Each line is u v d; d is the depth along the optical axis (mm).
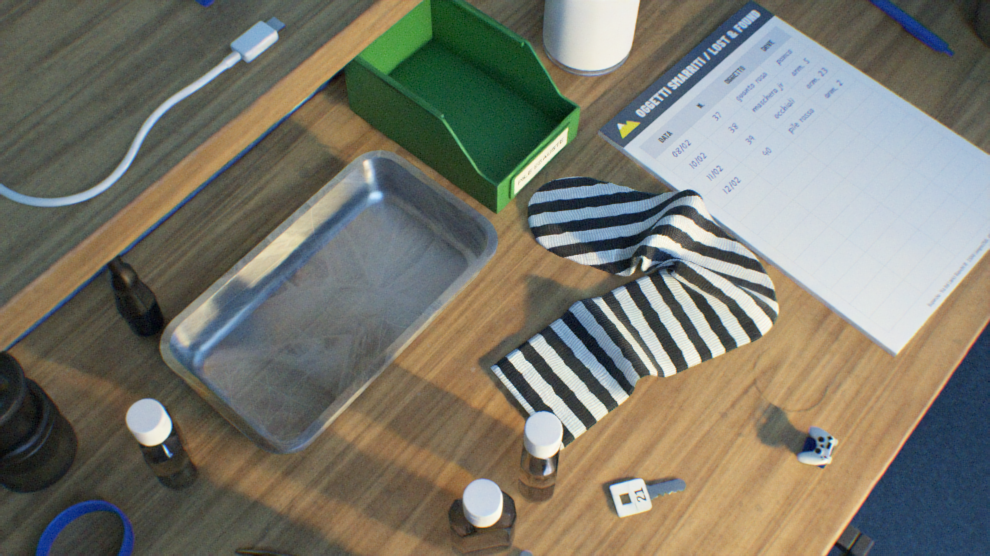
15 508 745
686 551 734
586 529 741
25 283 433
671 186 881
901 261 844
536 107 919
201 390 748
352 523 742
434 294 832
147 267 844
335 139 908
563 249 850
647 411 785
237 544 734
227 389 790
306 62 493
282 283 836
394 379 797
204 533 737
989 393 1801
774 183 881
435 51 951
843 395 793
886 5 978
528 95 915
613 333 796
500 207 867
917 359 808
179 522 741
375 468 762
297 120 918
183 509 746
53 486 754
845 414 785
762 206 869
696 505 750
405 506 748
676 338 809
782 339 816
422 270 843
